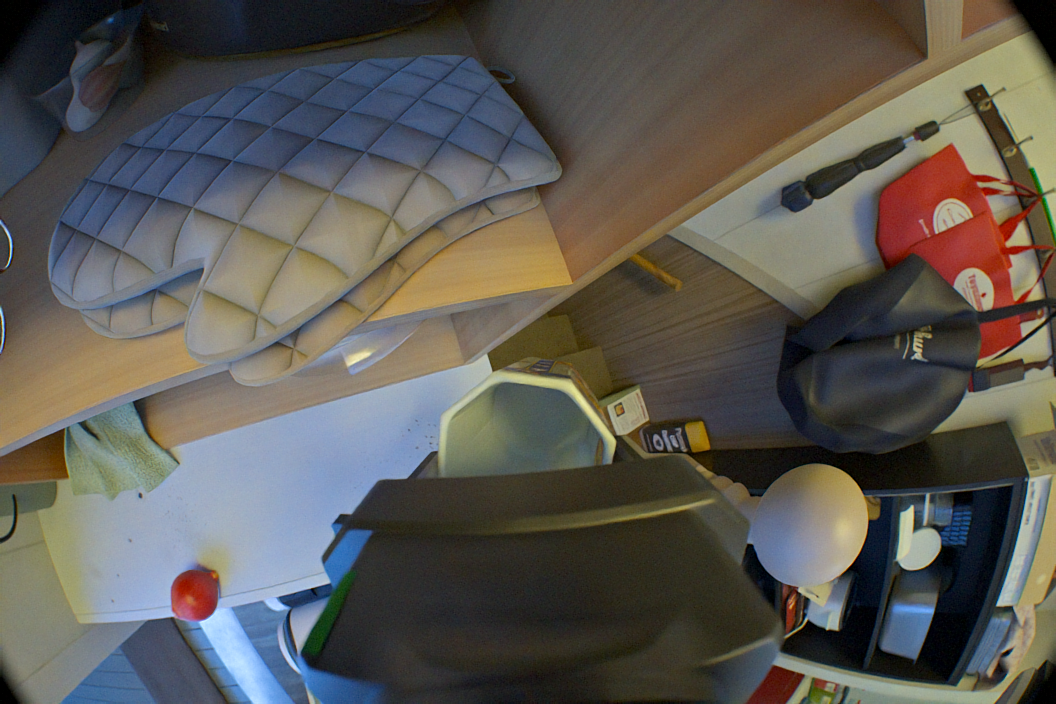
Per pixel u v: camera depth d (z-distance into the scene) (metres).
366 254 0.118
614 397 1.459
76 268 0.053
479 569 0.058
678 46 0.103
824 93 0.063
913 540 0.390
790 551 0.160
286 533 0.352
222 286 0.087
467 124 0.150
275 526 0.347
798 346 0.796
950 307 0.347
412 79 0.147
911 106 0.289
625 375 1.608
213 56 0.112
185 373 0.118
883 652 0.385
